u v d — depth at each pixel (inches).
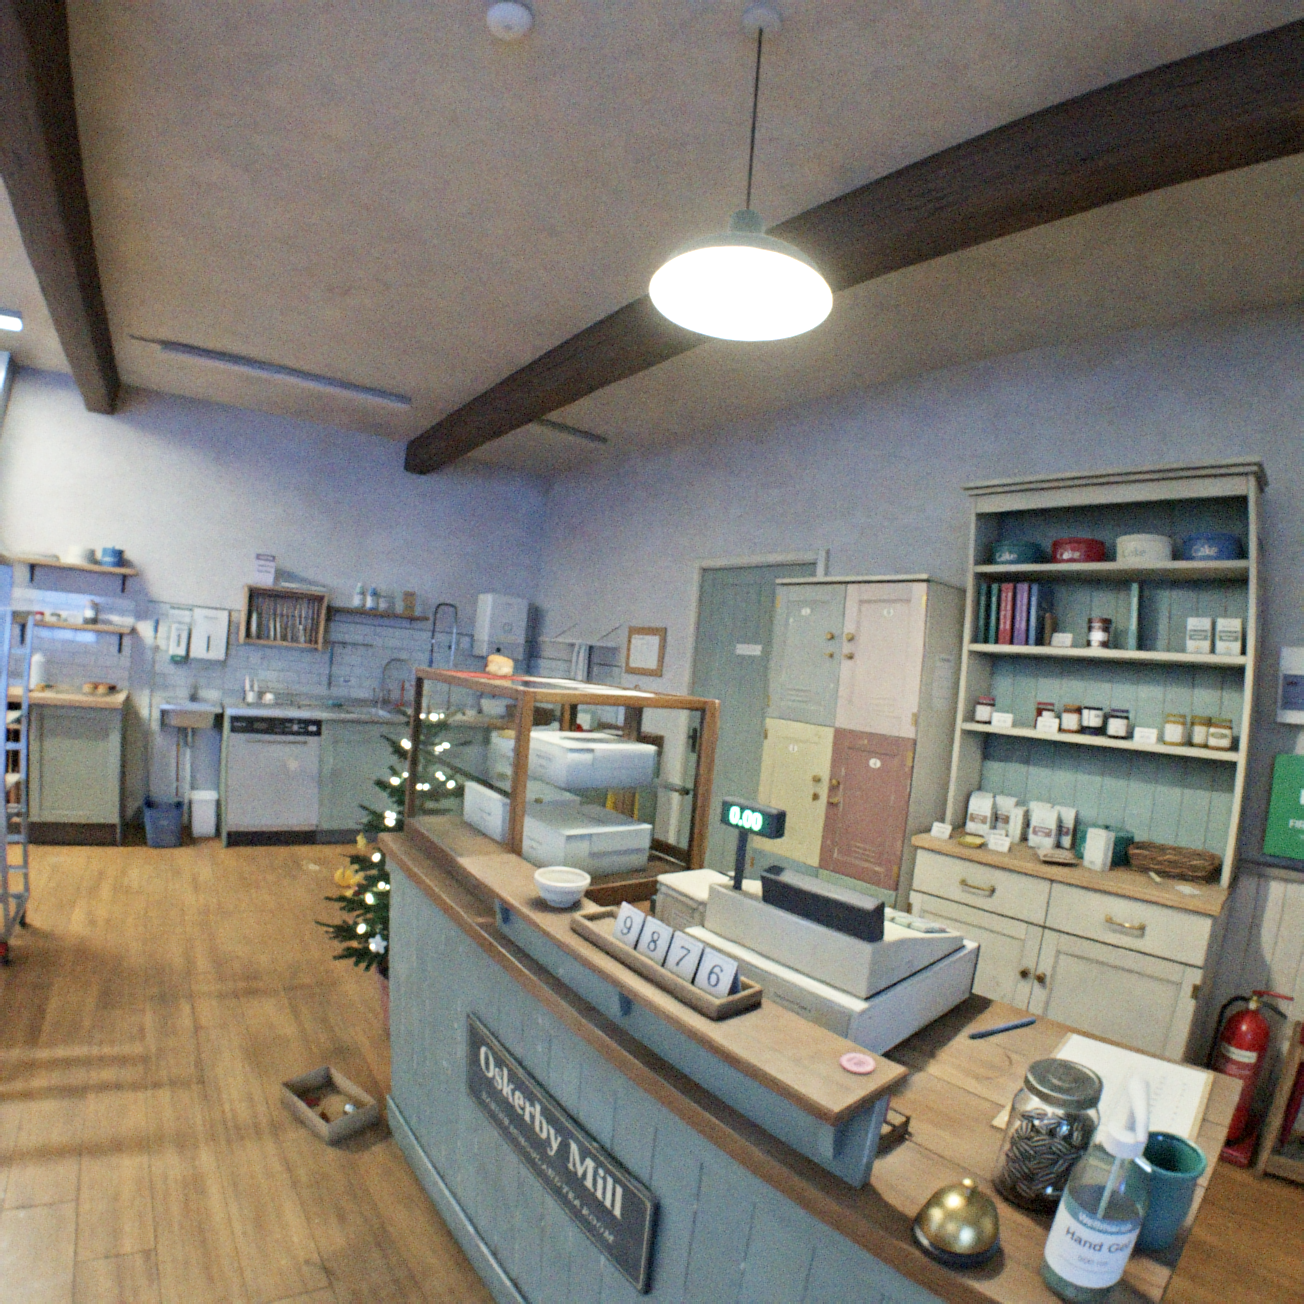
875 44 50.62
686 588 170.75
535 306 111.52
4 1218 37.25
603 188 77.98
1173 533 83.91
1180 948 64.71
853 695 104.91
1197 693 80.10
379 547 195.99
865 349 116.45
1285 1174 54.30
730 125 64.74
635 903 56.73
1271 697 74.81
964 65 51.00
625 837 58.61
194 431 159.22
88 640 144.50
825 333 112.54
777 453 150.58
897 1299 19.97
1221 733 71.60
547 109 63.57
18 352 120.09
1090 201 56.08
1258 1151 61.26
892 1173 23.92
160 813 138.96
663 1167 31.55
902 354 116.15
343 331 121.88
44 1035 63.41
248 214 80.78
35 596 135.20
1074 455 99.23
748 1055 24.40
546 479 231.20
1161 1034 64.59
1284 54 36.31
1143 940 68.20
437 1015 55.92
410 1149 60.33
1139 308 85.40
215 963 94.66
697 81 58.43
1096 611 92.36
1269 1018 67.51
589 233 88.55
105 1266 37.02
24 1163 43.83
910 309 100.06
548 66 57.03
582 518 212.06
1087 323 93.17
